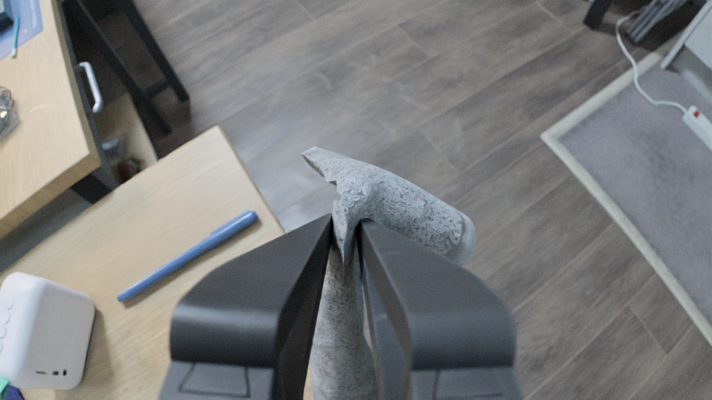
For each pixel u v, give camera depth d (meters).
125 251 0.355
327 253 0.137
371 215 0.138
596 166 1.178
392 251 0.105
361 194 0.130
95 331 0.326
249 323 0.070
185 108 1.330
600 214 1.117
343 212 0.127
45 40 0.426
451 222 0.148
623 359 0.954
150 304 0.335
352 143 1.243
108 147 1.014
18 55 0.421
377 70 1.350
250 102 1.323
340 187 0.135
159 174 0.385
